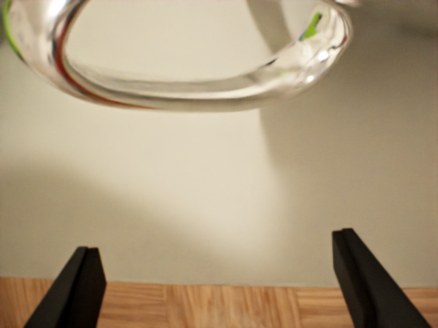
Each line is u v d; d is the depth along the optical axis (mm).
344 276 126
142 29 254
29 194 286
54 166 278
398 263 206
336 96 216
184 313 1381
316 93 219
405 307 105
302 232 222
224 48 236
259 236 230
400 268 206
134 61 256
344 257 126
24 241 289
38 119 282
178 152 246
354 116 213
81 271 126
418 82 202
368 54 210
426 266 202
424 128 202
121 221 260
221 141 237
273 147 227
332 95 216
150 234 254
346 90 214
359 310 112
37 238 284
